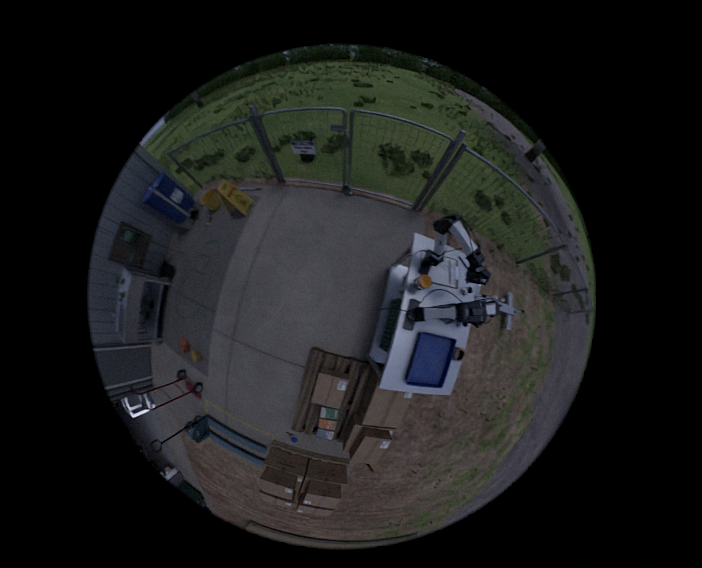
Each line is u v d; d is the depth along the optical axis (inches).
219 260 75.21
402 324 37.99
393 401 50.57
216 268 74.69
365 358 69.68
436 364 36.56
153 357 67.54
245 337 70.68
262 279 73.91
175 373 66.98
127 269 40.46
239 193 67.43
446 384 35.90
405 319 37.63
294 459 54.59
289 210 78.23
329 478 46.28
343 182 71.89
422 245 40.34
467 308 23.08
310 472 48.10
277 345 70.36
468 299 38.61
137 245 44.17
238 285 73.65
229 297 72.96
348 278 73.78
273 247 75.76
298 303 72.56
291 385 68.13
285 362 69.45
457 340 37.33
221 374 68.13
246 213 77.29
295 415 60.74
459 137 27.81
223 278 73.98
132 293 41.75
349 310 72.16
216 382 67.45
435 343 37.23
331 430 57.37
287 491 34.52
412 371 36.47
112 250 26.45
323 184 76.31
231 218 78.31
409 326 37.35
